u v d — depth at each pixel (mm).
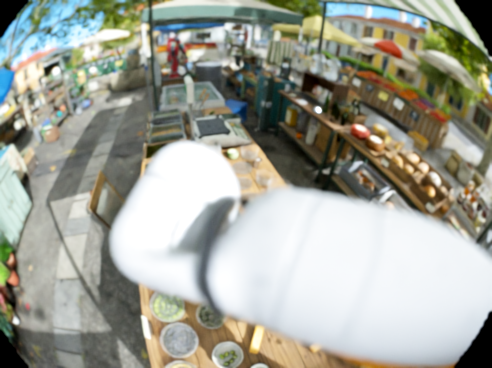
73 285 1272
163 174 116
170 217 107
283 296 62
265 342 537
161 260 85
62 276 1300
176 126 1517
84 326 1031
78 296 1212
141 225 103
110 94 5414
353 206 73
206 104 1954
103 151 2855
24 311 837
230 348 514
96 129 3466
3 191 1185
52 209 1863
